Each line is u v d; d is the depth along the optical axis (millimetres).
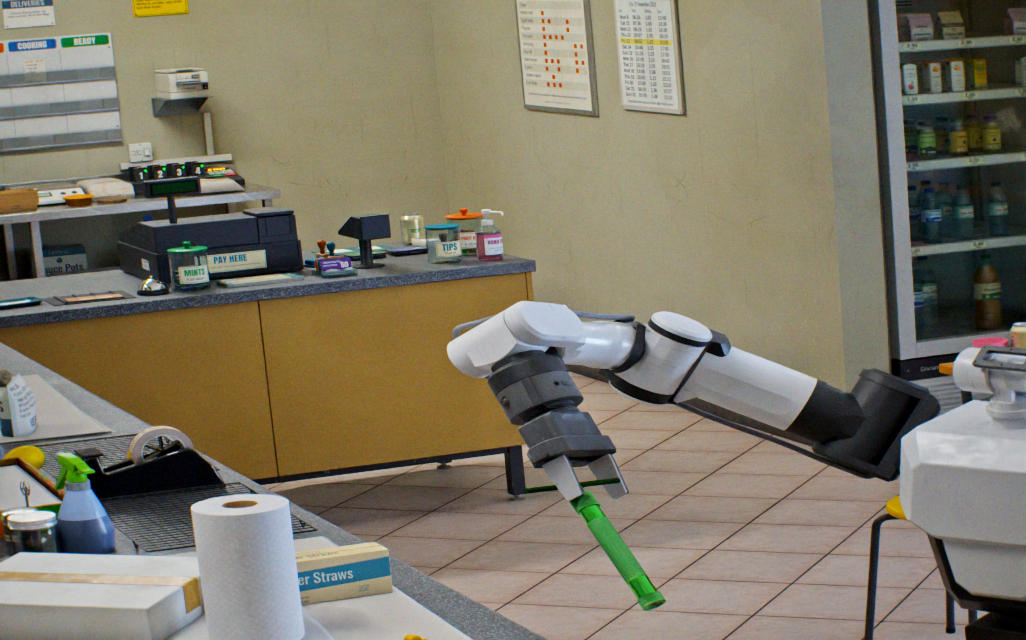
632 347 3139
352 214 10254
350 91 10157
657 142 8629
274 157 10084
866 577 6383
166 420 6959
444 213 10407
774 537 6855
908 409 3192
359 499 7581
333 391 7133
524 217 9741
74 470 3962
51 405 5296
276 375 7060
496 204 9963
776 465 7758
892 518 5562
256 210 7306
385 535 7113
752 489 7448
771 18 7787
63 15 9649
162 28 9811
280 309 7030
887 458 3176
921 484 3070
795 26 7665
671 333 3145
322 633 3414
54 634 3411
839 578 6389
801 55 7665
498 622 3483
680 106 8401
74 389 5512
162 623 3407
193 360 6958
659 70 8488
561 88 9205
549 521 7180
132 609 3370
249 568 3325
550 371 2961
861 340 7766
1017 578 3043
